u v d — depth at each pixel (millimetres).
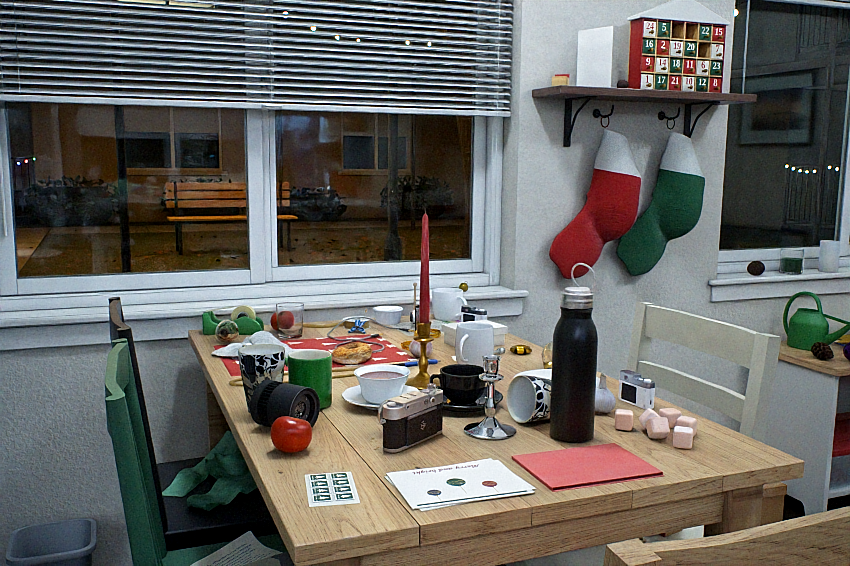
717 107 2727
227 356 1845
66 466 2129
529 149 2490
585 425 1313
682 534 1644
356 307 2348
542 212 2540
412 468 1203
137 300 2228
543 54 2460
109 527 2193
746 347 1597
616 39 2545
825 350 2656
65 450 2122
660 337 1843
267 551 1555
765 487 2623
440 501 1080
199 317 2188
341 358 1797
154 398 2186
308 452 1264
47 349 2070
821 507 2659
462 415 1454
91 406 2130
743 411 1577
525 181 2502
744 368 2943
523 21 2420
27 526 2059
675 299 2781
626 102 2593
